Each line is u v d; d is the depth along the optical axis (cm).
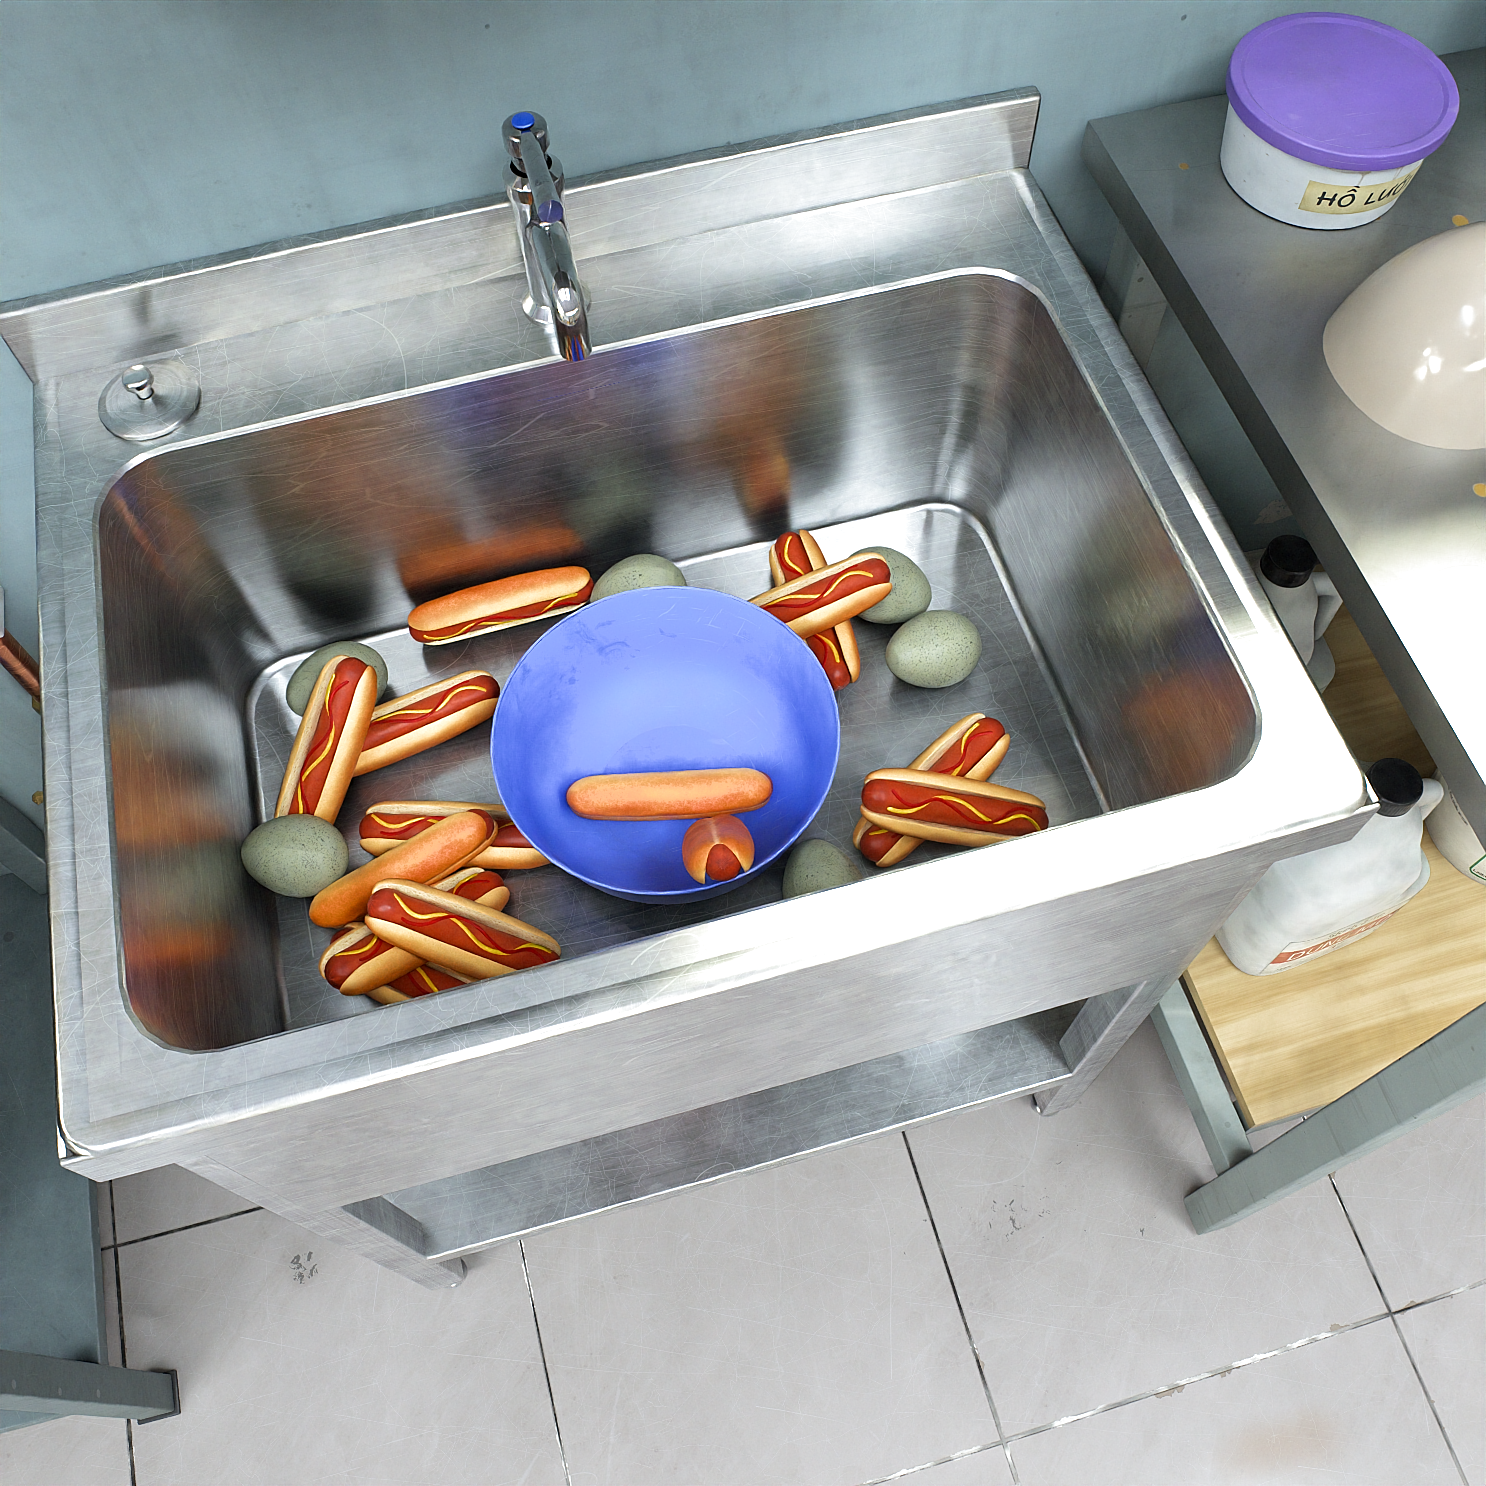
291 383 90.2
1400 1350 135.2
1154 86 96.9
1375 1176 143.3
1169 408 131.5
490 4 78.6
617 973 70.6
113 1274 141.6
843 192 95.8
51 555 83.9
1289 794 74.4
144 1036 69.6
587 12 80.7
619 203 91.5
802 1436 133.2
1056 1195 143.4
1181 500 83.9
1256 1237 140.8
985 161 96.7
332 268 89.7
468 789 102.9
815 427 103.0
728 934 71.4
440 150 86.2
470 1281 140.7
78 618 81.8
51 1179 129.7
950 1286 139.4
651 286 93.5
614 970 70.7
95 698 79.1
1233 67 87.9
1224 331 86.3
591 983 70.4
